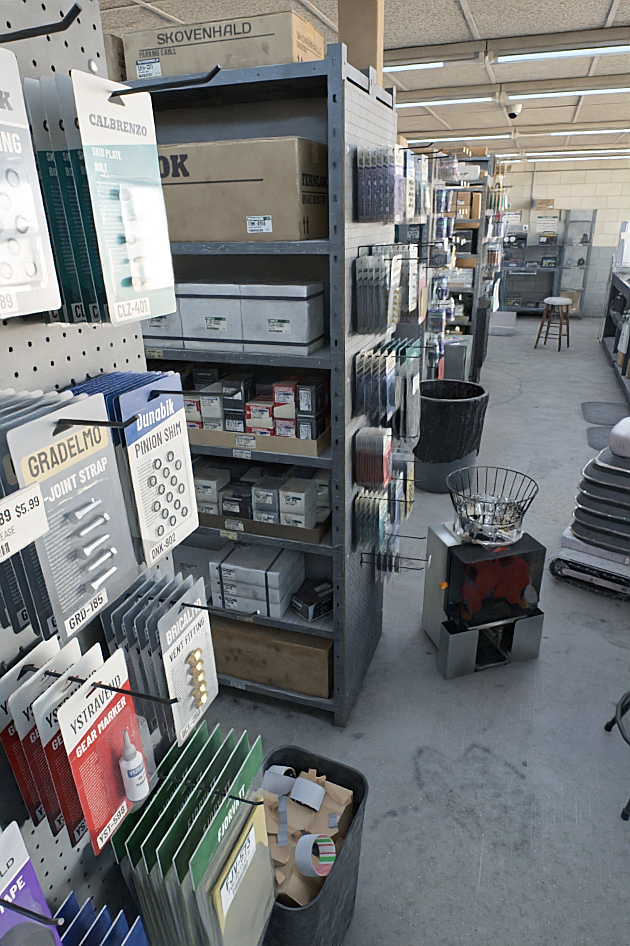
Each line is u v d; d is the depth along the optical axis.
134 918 0.927
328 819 1.454
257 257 2.019
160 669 0.760
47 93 0.507
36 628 0.517
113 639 0.771
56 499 0.480
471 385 4.283
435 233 4.303
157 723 0.827
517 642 2.584
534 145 8.034
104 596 0.549
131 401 0.619
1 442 0.445
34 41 0.562
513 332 9.424
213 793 0.853
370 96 1.674
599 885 1.750
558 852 1.846
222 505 2.116
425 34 2.923
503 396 6.403
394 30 2.850
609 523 3.015
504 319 9.852
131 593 0.789
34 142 0.540
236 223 1.697
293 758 1.643
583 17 2.682
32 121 0.516
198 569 2.434
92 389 0.633
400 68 3.200
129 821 0.828
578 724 2.308
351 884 1.557
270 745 2.250
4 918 0.506
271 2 2.430
